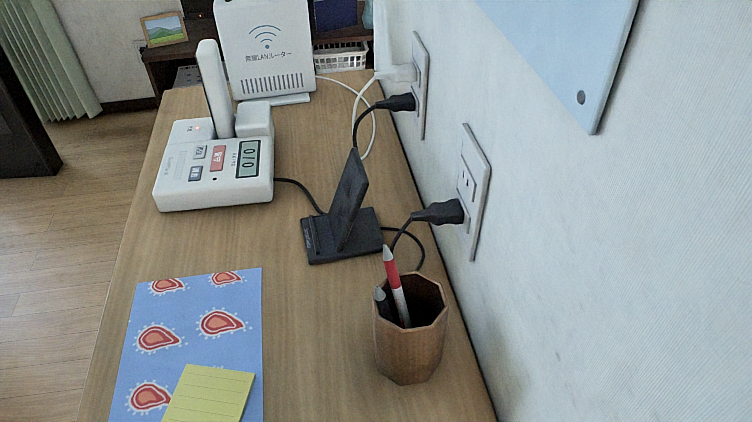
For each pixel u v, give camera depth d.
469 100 0.475
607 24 0.235
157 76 2.215
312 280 0.635
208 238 0.691
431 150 0.654
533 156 0.352
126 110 2.652
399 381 0.521
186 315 0.597
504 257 0.436
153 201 0.750
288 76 0.925
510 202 0.406
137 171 2.269
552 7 0.285
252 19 0.839
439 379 0.533
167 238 0.692
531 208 0.367
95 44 2.388
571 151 0.299
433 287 0.502
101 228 2.000
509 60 0.371
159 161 0.823
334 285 0.628
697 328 0.209
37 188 2.195
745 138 0.173
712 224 0.194
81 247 1.924
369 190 0.760
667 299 0.227
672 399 0.231
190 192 0.703
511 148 0.390
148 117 2.605
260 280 0.635
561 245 0.327
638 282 0.248
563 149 0.308
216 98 0.747
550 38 0.293
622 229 0.257
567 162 0.305
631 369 0.263
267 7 0.830
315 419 0.503
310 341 0.570
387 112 0.919
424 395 0.520
